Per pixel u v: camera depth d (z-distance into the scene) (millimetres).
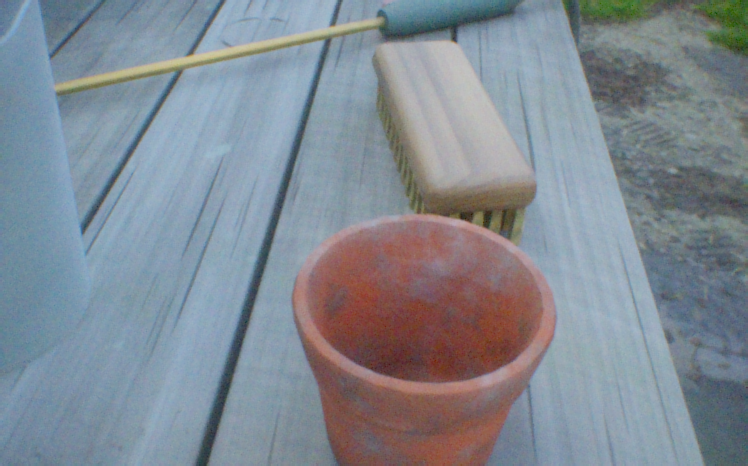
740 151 2009
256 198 430
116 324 350
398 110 430
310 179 446
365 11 646
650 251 1668
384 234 288
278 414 312
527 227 416
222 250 393
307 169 455
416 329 313
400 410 229
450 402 225
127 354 335
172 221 411
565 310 366
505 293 281
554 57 586
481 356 300
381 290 300
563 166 466
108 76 503
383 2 611
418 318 310
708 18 2717
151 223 409
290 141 479
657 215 1773
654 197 1830
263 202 427
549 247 403
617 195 443
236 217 416
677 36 2583
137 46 579
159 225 408
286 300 365
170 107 508
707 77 2346
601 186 450
